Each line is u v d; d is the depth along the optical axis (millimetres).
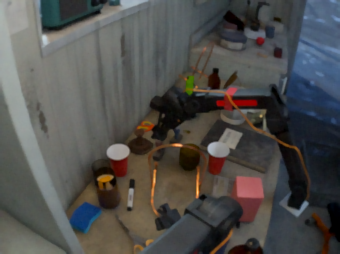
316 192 1655
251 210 742
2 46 160
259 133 1174
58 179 790
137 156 1089
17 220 369
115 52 901
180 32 1431
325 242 1410
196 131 1224
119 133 1102
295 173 789
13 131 200
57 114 713
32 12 514
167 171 1028
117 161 931
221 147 1000
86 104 833
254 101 733
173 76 1524
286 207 875
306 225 1634
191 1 1453
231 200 511
